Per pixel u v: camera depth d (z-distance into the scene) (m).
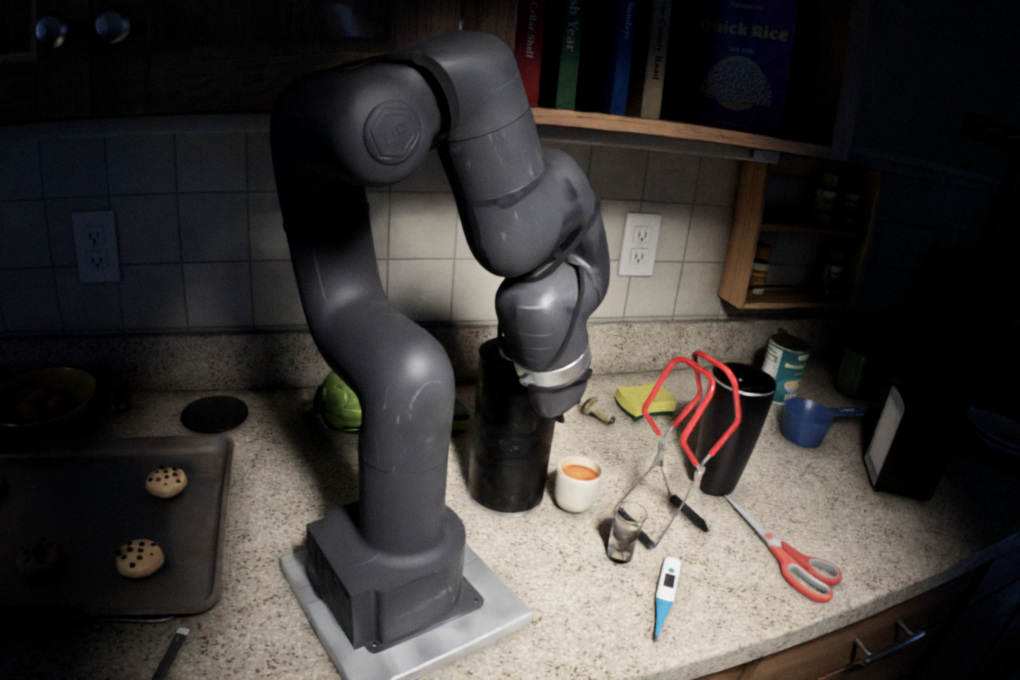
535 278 0.523
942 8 1.014
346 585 0.492
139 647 0.492
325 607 0.555
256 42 0.522
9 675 0.426
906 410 0.741
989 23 1.055
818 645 0.661
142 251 0.858
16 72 0.466
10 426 0.707
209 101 0.527
